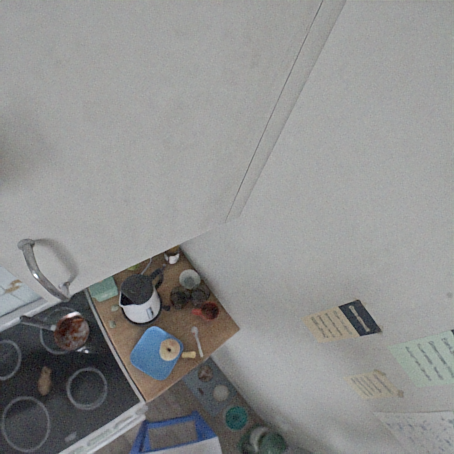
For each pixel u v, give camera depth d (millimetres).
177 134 224
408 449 340
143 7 100
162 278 776
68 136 141
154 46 130
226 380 1398
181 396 1237
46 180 153
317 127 312
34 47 77
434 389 270
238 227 593
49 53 87
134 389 585
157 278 886
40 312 614
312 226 401
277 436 988
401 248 276
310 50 233
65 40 87
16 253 174
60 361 545
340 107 269
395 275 297
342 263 375
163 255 970
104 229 257
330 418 597
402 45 167
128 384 587
